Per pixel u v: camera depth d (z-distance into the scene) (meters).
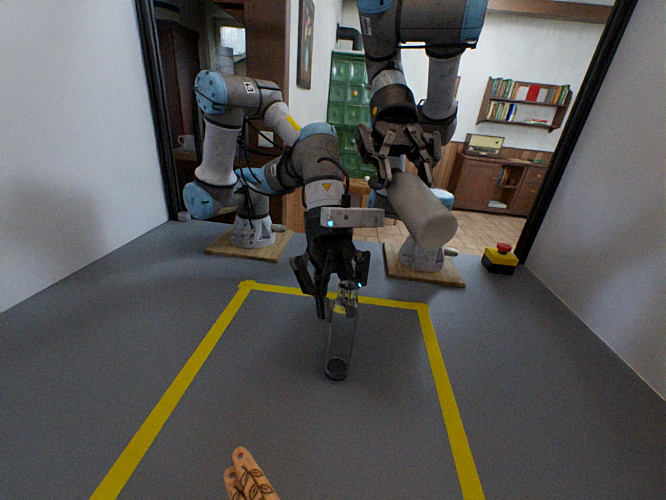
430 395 0.440
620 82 0.636
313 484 0.321
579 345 0.579
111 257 0.702
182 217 0.935
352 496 0.315
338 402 0.414
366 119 3.447
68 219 0.604
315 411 0.399
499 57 3.805
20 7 0.478
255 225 0.780
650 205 0.539
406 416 0.405
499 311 0.658
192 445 0.345
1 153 0.477
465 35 0.388
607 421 0.429
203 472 0.321
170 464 0.325
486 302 0.686
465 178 4.088
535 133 4.149
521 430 0.403
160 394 0.399
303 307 0.601
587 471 0.363
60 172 0.576
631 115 0.600
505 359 0.524
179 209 0.943
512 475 0.350
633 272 0.554
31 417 0.355
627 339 0.550
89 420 0.359
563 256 0.738
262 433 0.365
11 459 0.315
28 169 0.519
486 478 0.344
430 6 0.381
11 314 0.504
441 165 4.431
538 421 0.418
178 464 0.326
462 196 4.202
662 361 0.487
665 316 0.491
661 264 0.507
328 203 0.422
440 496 0.323
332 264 0.428
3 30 0.459
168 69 3.259
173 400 0.392
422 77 3.969
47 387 0.392
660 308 0.500
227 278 0.670
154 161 0.838
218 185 0.629
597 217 0.651
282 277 0.697
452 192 4.316
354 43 3.463
